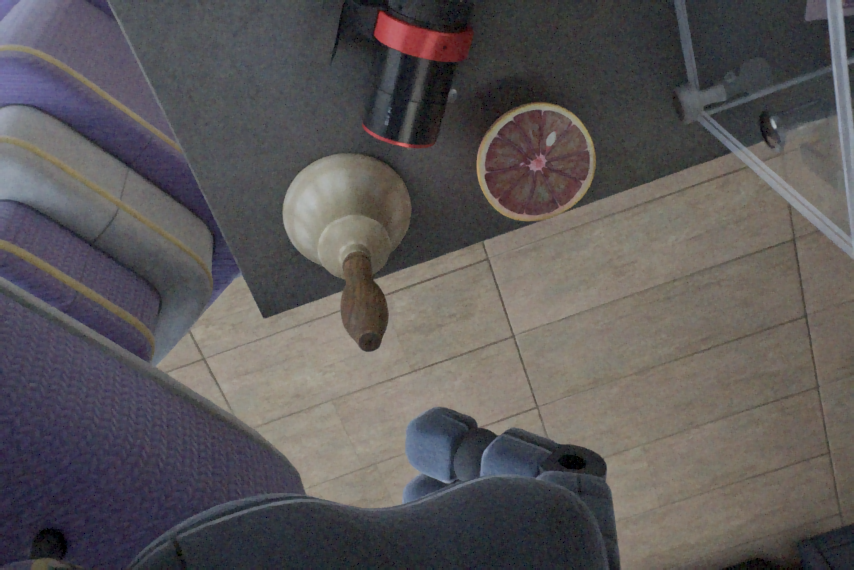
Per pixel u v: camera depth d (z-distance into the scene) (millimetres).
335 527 172
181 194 1114
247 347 1749
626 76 647
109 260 999
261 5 594
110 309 932
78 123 1062
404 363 1812
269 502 174
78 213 978
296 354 1770
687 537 2112
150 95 1182
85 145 1057
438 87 582
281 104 623
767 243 1803
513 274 1758
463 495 188
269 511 171
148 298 1003
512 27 621
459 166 659
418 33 558
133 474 624
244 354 1755
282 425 1836
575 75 642
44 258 921
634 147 671
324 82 620
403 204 656
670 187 1722
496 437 259
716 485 2056
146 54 598
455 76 630
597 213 1725
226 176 639
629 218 1739
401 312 1761
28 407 600
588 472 243
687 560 2143
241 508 172
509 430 258
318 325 1749
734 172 1727
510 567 182
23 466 576
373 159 644
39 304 699
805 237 1808
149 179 1101
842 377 1969
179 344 1727
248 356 1758
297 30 603
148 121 1117
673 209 1743
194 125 621
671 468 2019
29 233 935
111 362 706
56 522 575
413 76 573
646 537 2097
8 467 570
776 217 1780
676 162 681
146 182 1096
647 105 658
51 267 913
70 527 579
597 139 664
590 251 1758
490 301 1777
